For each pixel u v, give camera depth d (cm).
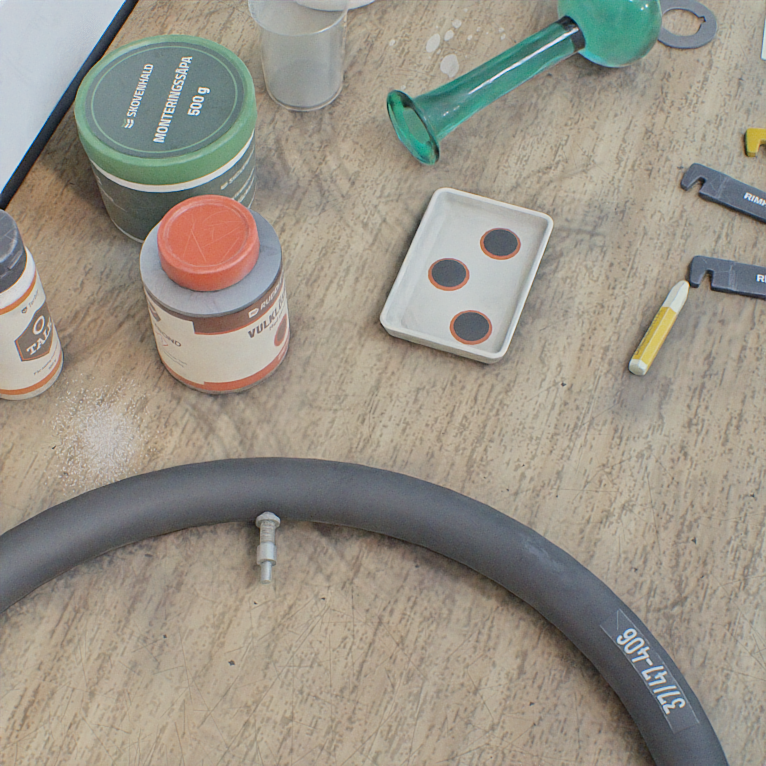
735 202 92.9
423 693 76.7
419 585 79.9
